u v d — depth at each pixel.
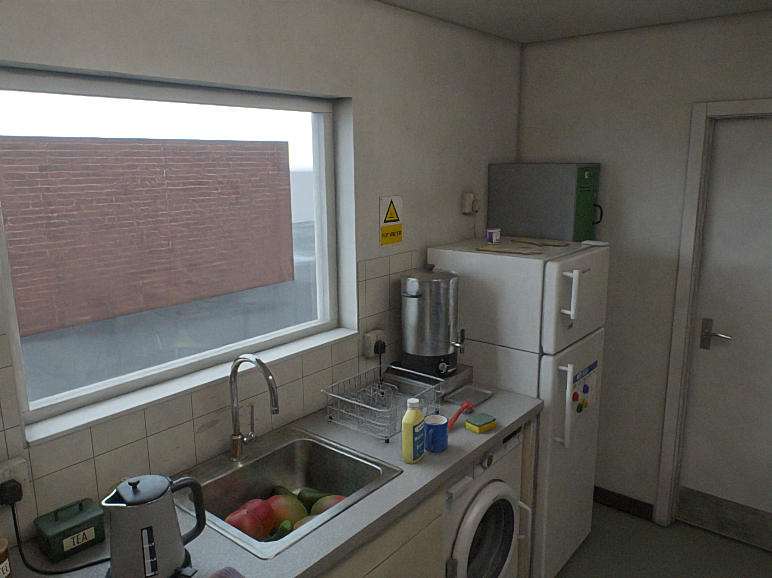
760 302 2.677
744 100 2.512
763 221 2.619
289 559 1.411
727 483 2.891
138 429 1.685
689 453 2.981
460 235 2.872
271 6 1.862
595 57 2.876
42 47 1.383
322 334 2.324
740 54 2.506
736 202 2.672
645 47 2.730
